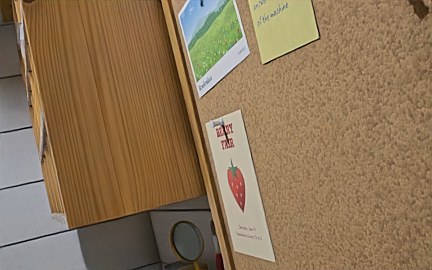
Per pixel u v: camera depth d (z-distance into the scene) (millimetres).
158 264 1368
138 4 640
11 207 1273
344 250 369
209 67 544
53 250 1289
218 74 525
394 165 301
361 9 302
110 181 594
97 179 590
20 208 1280
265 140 456
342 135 345
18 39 858
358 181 337
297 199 421
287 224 447
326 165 370
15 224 1270
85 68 606
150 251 1367
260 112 454
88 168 589
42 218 1293
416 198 288
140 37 634
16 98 1320
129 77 622
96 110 602
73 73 601
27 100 1198
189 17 571
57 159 579
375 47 297
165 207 1196
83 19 615
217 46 513
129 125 612
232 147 528
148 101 624
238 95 491
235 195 546
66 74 598
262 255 509
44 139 809
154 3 647
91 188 586
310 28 354
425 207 282
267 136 450
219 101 539
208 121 581
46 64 592
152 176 611
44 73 590
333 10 327
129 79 621
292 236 442
